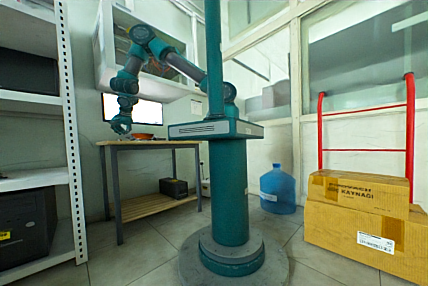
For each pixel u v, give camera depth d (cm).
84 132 102.1
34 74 71.9
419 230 52.6
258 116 160.4
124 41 92.6
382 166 92.3
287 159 132.2
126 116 75.9
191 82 112.0
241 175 61.2
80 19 100.5
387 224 57.7
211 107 47.2
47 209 66.3
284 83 149.8
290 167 130.8
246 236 63.6
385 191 57.8
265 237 78.0
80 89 100.7
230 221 60.6
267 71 281.0
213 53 45.9
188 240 76.9
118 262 67.8
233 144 59.4
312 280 56.8
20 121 83.5
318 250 72.6
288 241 79.7
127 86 63.3
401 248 55.7
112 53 77.8
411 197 70.4
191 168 163.1
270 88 160.3
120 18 88.6
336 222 68.8
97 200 107.1
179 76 119.4
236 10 167.6
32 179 57.8
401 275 56.4
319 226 73.7
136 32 61.0
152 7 133.4
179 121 152.6
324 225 72.2
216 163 61.3
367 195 61.8
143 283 57.1
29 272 57.1
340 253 68.8
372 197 60.7
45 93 73.7
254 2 151.8
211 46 45.9
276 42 263.0
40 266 59.0
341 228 67.7
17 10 57.8
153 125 126.3
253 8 153.0
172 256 70.8
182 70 65.0
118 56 94.1
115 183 78.3
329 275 58.8
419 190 83.0
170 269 63.3
